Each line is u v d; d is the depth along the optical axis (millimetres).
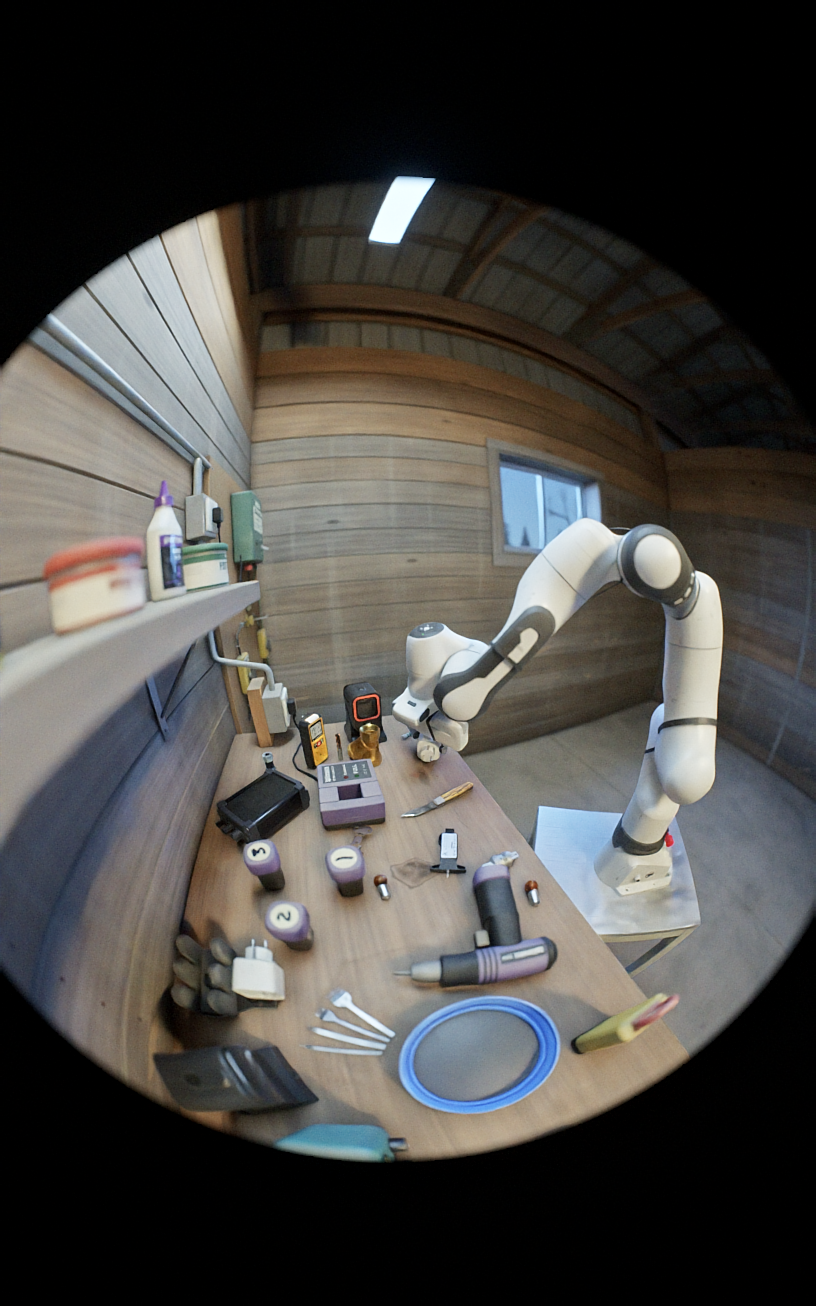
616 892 425
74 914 118
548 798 1687
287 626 1648
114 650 120
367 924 360
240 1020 176
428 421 1436
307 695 1795
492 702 2122
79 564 134
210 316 350
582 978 210
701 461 1391
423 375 1314
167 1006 150
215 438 721
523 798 1726
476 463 1578
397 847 512
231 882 412
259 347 1165
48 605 189
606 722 2433
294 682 1752
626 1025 74
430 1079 112
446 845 492
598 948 246
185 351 336
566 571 405
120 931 172
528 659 460
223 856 466
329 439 1366
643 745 1997
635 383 1620
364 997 242
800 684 831
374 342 1314
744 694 1504
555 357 1490
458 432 1491
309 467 1399
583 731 2351
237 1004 197
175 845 398
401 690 1924
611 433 1661
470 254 593
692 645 306
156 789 395
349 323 1207
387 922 363
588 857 543
